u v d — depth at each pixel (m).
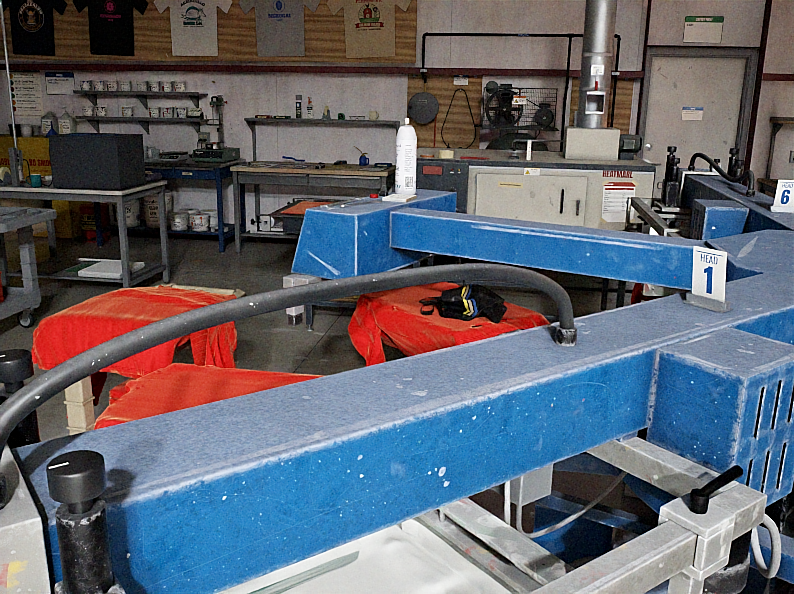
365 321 2.831
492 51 7.445
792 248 1.660
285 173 7.403
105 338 2.703
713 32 7.068
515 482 1.148
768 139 7.232
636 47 7.217
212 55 7.691
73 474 0.498
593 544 2.426
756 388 0.915
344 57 7.488
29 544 0.547
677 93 7.313
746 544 1.022
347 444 0.720
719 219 2.277
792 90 7.086
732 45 7.072
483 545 1.096
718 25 7.046
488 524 1.072
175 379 2.017
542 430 0.890
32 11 7.884
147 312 2.858
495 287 6.594
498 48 7.428
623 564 0.750
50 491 0.505
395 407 0.785
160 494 0.616
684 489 0.939
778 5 6.920
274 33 7.531
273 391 0.821
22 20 7.928
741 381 0.899
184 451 0.682
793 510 1.477
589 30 4.860
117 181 5.608
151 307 2.917
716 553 0.813
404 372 0.883
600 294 6.426
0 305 4.853
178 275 6.816
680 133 7.403
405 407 0.786
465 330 2.474
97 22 7.800
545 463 0.908
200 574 0.656
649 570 0.759
